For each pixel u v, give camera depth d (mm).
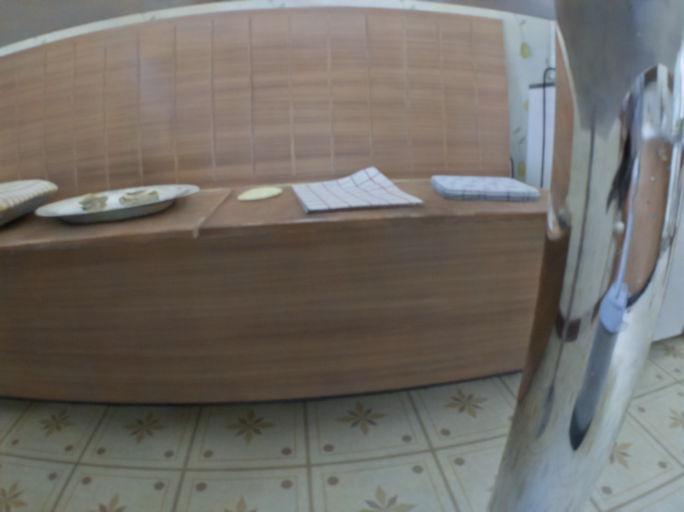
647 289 157
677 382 732
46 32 406
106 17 415
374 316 677
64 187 882
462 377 746
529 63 1032
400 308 678
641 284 156
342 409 780
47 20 365
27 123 835
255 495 567
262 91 910
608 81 140
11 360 616
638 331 164
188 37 861
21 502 471
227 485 584
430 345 711
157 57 859
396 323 687
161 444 663
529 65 1034
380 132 962
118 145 885
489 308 703
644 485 496
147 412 748
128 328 627
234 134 920
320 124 942
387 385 727
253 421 743
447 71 954
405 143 975
